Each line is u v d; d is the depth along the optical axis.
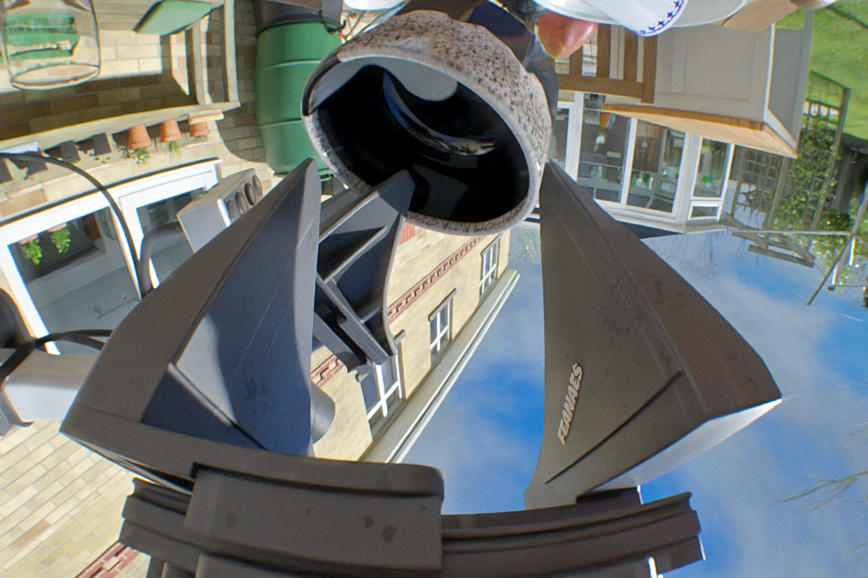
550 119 0.124
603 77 0.847
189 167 1.459
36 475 0.811
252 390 0.060
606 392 0.060
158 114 0.967
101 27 0.783
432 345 5.486
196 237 0.137
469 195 0.194
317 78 0.113
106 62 0.893
